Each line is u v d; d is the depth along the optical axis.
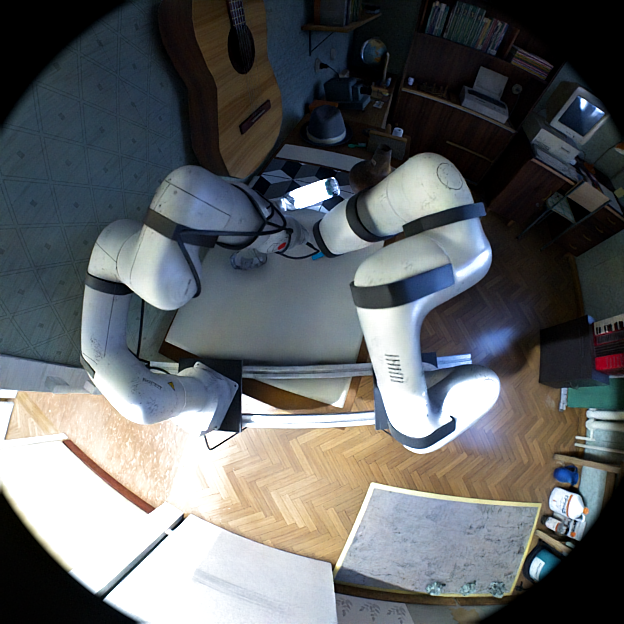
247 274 0.652
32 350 0.250
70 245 0.286
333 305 0.618
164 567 0.578
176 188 0.182
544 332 1.321
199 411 0.415
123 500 0.940
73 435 1.137
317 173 0.790
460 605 0.696
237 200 0.248
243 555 0.830
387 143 0.802
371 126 0.925
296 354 0.576
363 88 0.904
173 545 0.722
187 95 0.382
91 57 0.173
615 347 0.737
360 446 1.180
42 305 0.259
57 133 0.192
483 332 1.386
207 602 0.494
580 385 0.980
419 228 0.211
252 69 0.388
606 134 0.870
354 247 0.344
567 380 0.996
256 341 0.588
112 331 0.279
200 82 0.325
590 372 0.844
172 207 0.184
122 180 0.343
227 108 0.390
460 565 0.851
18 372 0.221
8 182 0.158
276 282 0.642
